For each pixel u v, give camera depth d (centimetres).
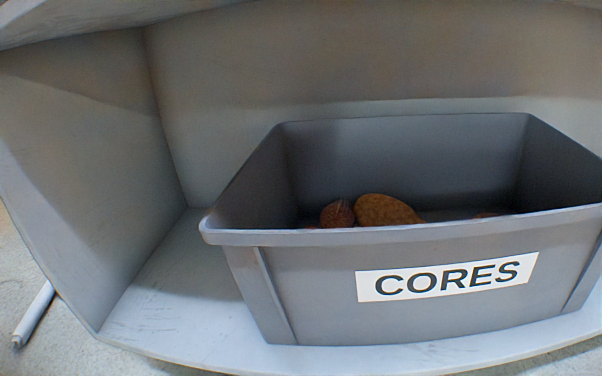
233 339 27.6
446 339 27.6
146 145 40.6
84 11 15.9
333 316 25.0
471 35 41.0
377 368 25.1
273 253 21.5
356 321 25.4
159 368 31.4
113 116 32.9
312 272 22.4
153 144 42.5
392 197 43.8
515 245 22.1
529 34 40.8
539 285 24.7
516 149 44.9
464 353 25.8
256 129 46.3
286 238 19.8
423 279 23.0
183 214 50.2
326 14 39.4
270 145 37.1
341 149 44.0
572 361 31.0
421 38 41.2
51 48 20.7
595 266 24.4
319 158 44.5
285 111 45.2
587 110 46.3
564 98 45.3
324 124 42.8
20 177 17.3
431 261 22.3
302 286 23.1
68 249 23.0
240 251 21.4
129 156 36.4
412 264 22.3
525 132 43.1
